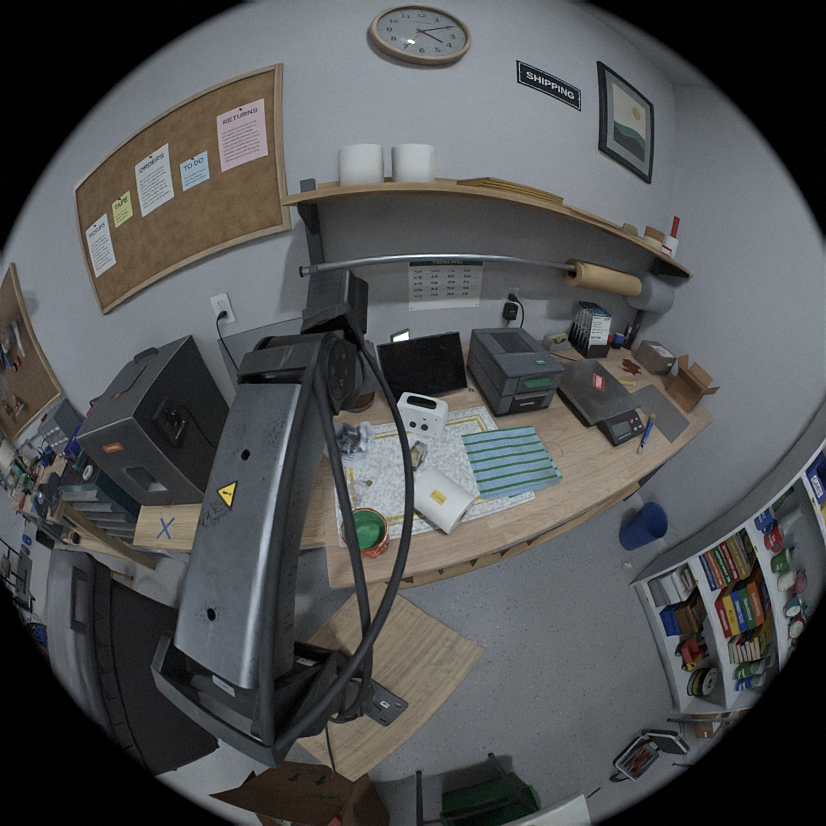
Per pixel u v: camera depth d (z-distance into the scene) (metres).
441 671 0.326
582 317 0.985
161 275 0.468
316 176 0.478
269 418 0.130
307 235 0.559
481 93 0.330
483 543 0.477
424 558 0.459
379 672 0.323
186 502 0.625
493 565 1.205
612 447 0.639
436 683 0.307
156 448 0.443
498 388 0.677
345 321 0.219
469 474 0.594
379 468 0.607
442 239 0.712
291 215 0.542
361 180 0.391
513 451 0.635
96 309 0.383
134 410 0.373
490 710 0.621
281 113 0.283
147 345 0.607
